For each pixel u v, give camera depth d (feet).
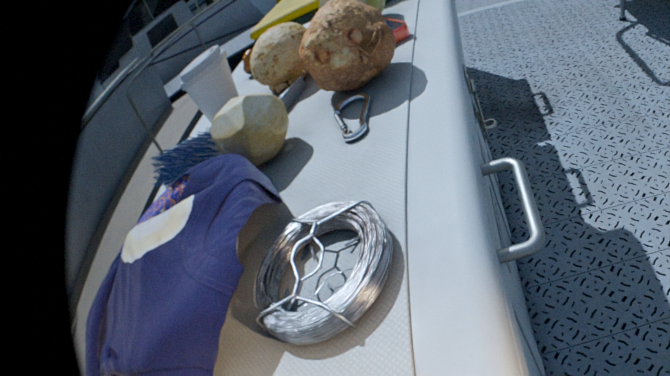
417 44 1.826
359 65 1.458
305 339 0.851
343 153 1.329
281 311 0.872
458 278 0.962
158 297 0.736
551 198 3.870
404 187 1.166
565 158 4.176
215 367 0.867
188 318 0.737
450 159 1.226
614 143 4.229
